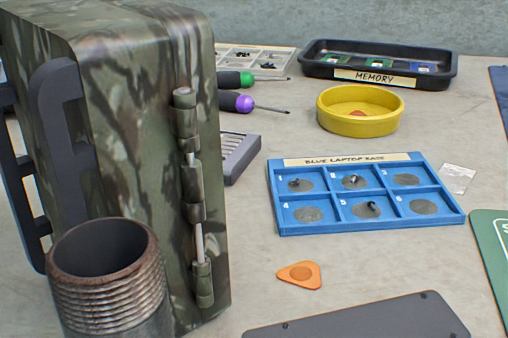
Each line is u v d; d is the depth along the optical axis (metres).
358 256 0.301
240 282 0.283
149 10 0.193
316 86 0.539
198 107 0.198
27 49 0.195
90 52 0.162
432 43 0.639
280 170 0.377
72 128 0.186
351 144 0.424
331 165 0.379
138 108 0.180
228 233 0.321
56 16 0.188
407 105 0.493
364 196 0.351
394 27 0.637
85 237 0.159
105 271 0.169
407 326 0.238
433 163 0.395
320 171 0.380
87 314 0.140
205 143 0.207
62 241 0.152
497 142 0.425
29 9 0.199
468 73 0.571
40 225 0.263
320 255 0.302
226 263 0.244
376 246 0.309
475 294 0.272
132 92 0.176
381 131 0.432
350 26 0.645
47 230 0.267
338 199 0.349
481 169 0.387
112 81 0.169
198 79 0.193
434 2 0.614
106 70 0.166
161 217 0.206
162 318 0.156
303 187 0.362
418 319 0.242
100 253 0.165
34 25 0.179
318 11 0.642
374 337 0.233
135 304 0.144
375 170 0.375
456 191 0.360
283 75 0.569
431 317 0.243
